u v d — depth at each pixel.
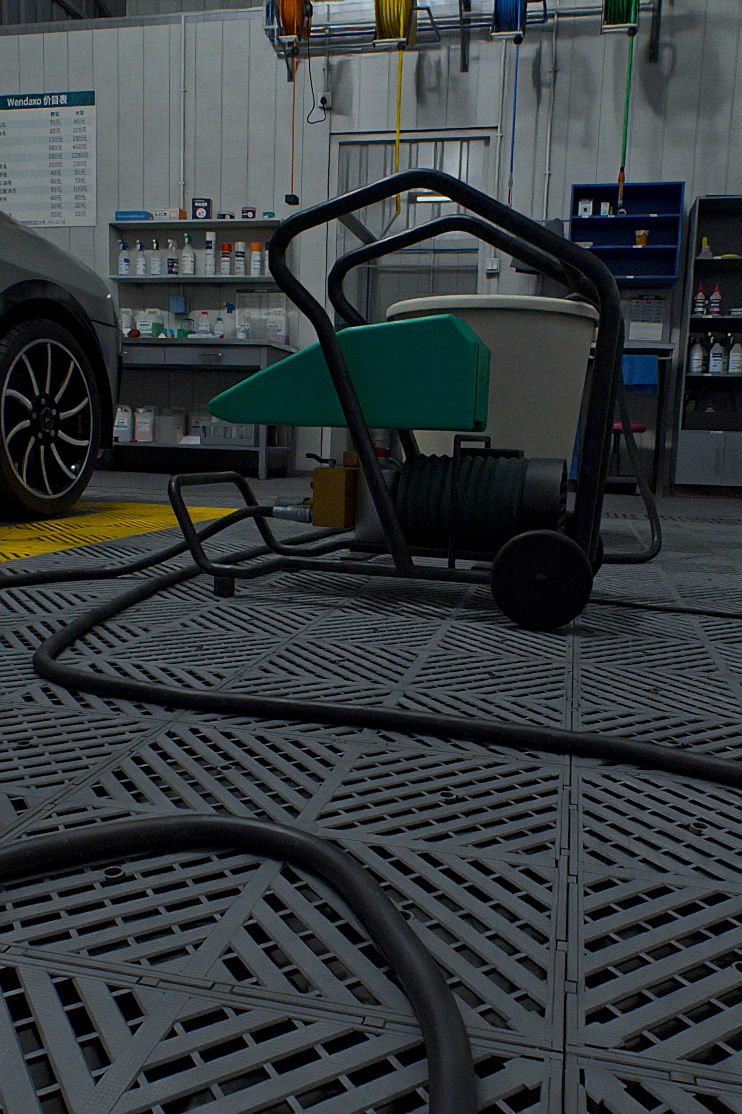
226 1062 0.421
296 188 5.911
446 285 8.658
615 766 0.826
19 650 1.171
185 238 6.088
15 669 1.085
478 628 1.410
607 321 1.365
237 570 1.590
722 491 5.216
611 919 0.560
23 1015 0.492
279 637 1.297
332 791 0.745
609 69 5.403
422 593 1.707
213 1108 0.392
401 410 1.557
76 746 0.829
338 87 5.772
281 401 1.620
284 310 5.903
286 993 0.474
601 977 0.549
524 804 0.732
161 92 6.036
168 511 3.215
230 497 3.997
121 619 1.389
